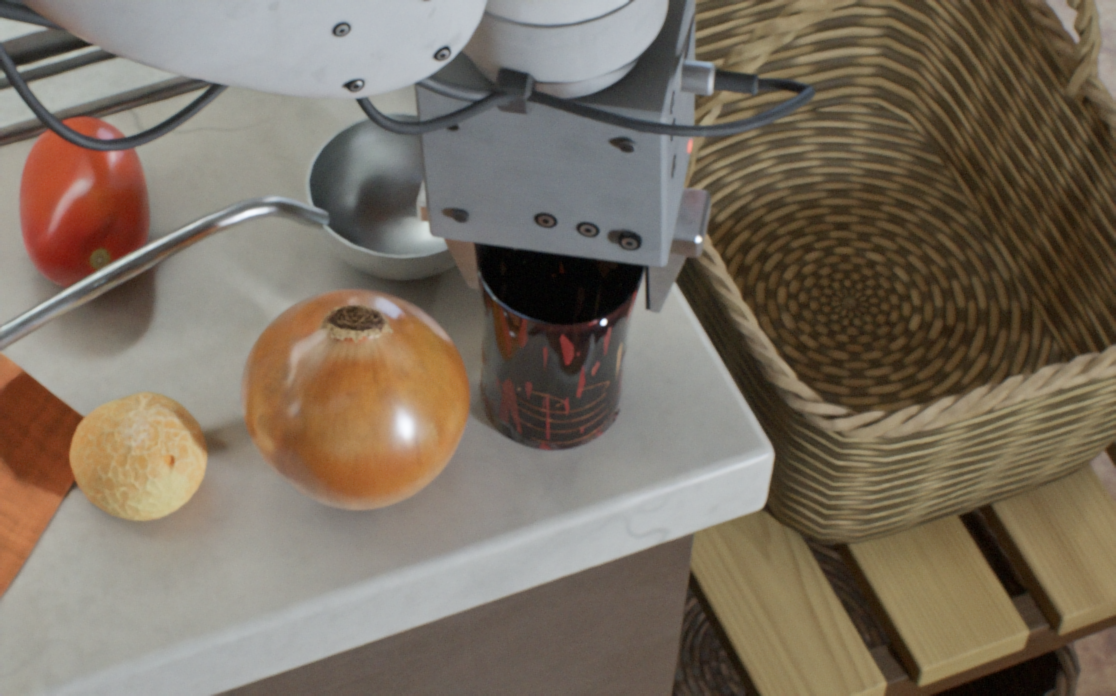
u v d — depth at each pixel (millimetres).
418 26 842
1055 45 1600
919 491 1524
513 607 1236
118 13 810
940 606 1555
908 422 1439
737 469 1121
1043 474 1575
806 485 1515
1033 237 1670
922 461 1482
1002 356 1651
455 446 1083
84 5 809
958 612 1552
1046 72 1625
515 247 1042
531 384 1093
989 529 1885
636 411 1134
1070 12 2505
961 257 1696
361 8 828
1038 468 1561
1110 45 2481
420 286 1173
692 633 2008
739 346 1497
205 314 1164
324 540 1097
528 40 943
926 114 1747
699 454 1122
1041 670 1860
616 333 1078
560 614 1256
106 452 1081
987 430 1473
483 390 1129
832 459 1474
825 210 1718
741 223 1711
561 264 1118
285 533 1099
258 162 1213
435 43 851
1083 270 1627
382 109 1231
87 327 1160
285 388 1060
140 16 810
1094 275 1617
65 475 1112
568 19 934
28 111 1228
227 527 1101
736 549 1578
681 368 1147
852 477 1487
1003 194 1691
